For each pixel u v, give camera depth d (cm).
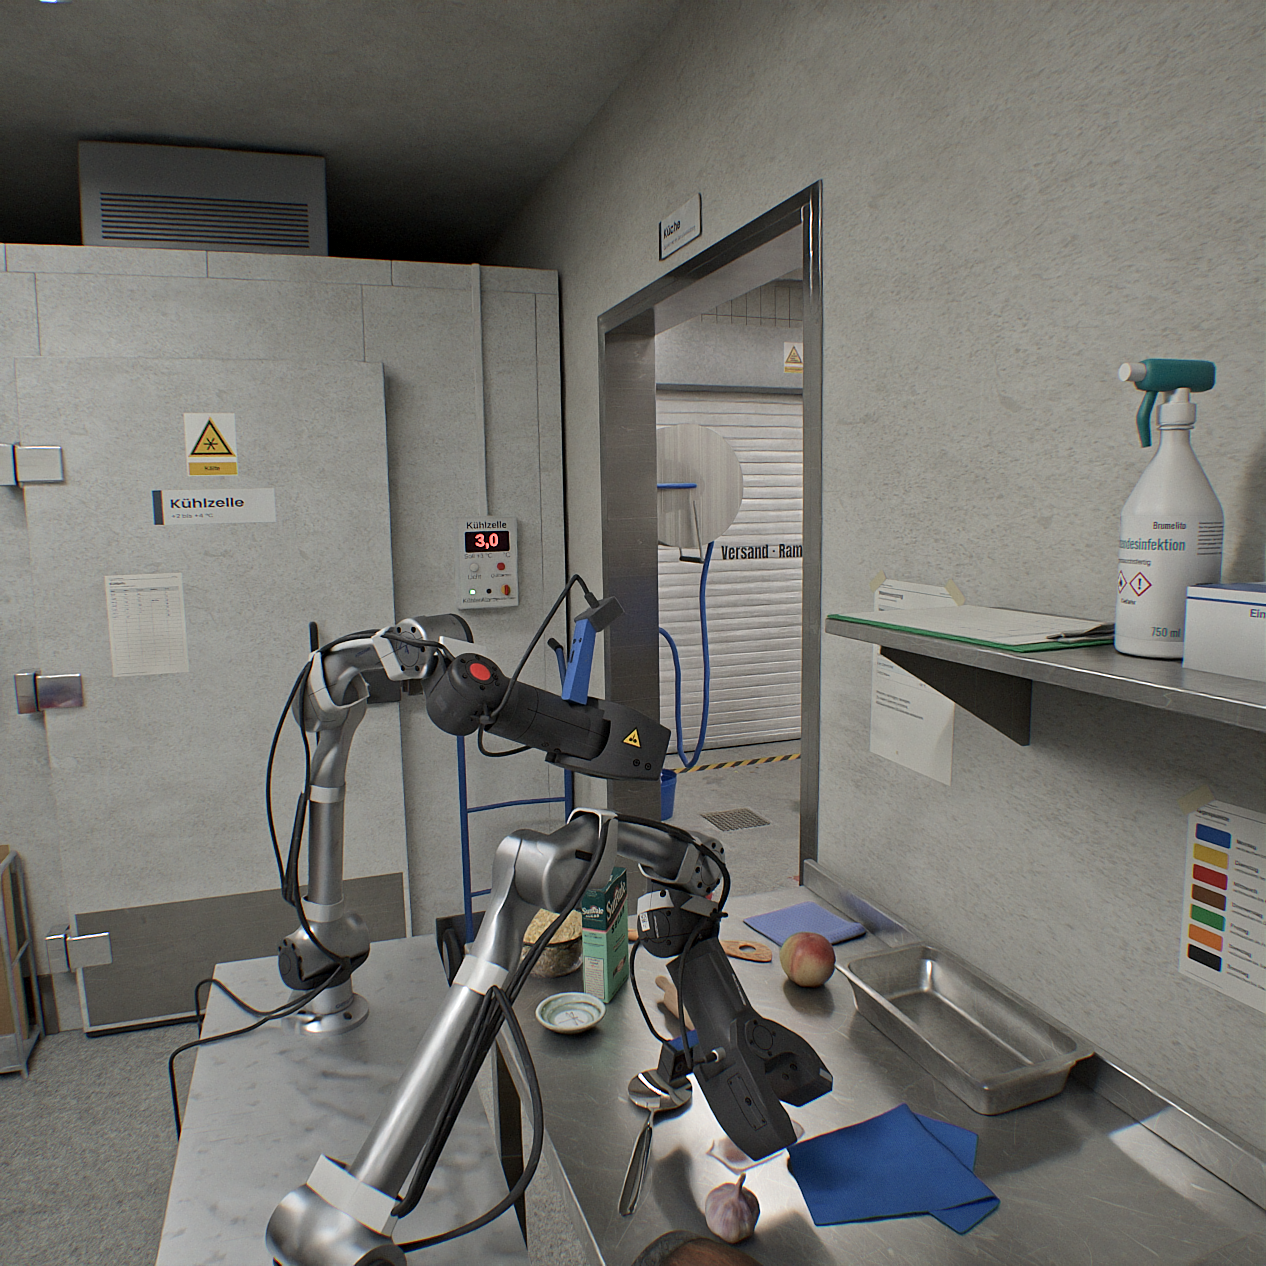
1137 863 107.2
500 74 242.3
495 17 212.7
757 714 621.3
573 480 311.9
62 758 265.6
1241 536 92.6
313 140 282.4
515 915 84.3
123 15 203.4
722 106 193.8
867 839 160.6
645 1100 110.6
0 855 266.4
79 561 261.2
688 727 605.8
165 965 281.9
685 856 97.5
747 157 185.2
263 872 289.0
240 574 276.6
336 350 286.9
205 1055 117.1
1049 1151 99.7
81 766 267.6
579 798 328.4
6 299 254.8
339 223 367.4
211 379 267.4
